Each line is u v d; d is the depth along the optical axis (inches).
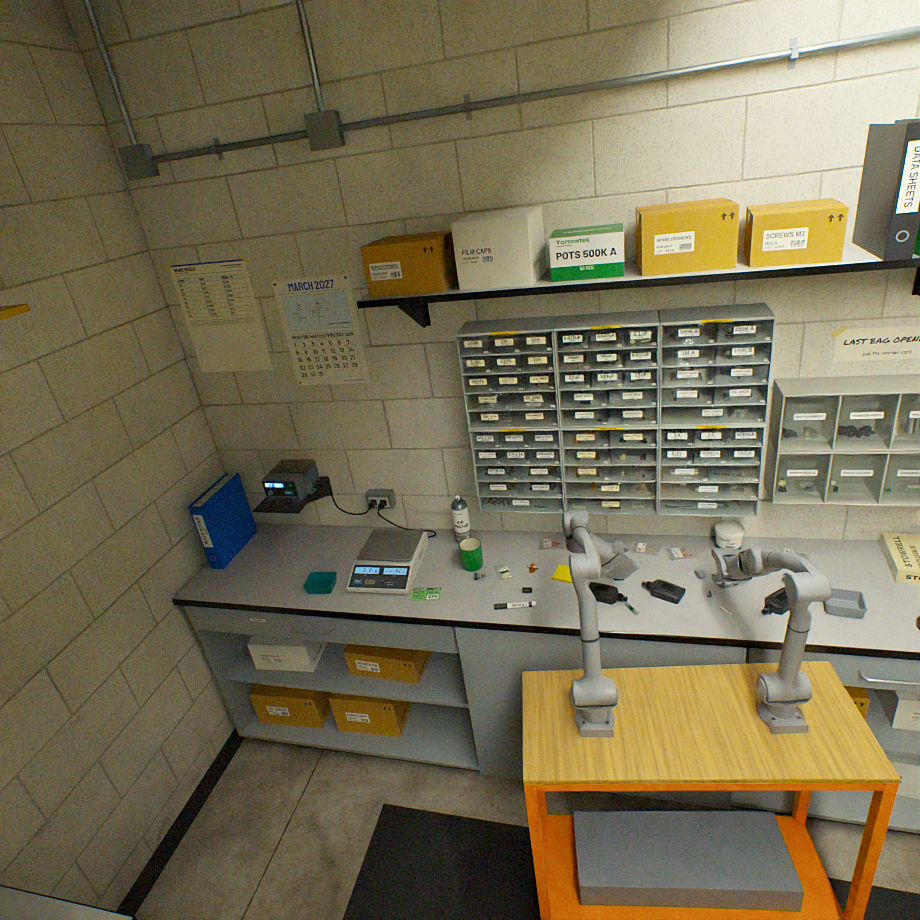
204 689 97.54
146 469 86.43
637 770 58.23
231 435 99.14
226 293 87.44
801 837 75.32
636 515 87.74
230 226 82.63
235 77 73.64
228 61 73.00
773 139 63.39
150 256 87.55
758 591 74.91
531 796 59.83
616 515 88.54
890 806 55.91
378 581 84.67
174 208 83.41
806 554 79.78
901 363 70.12
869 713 77.72
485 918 77.13
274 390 93.09
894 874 75.78
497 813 89.23
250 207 80.71
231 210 81.54
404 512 97.68
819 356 71.95
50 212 72.39
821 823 82.05
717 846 72.00
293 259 82.61
